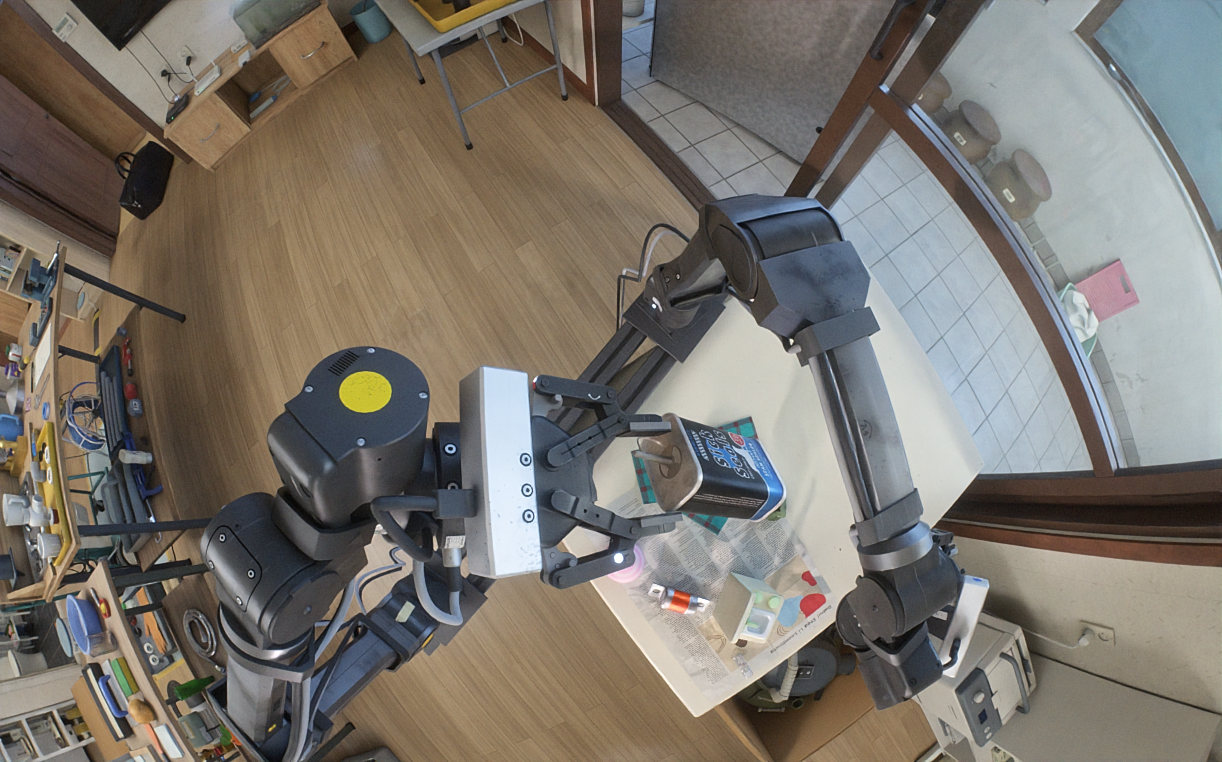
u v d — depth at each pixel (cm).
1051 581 63.6
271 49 127.6
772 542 68.0
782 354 73.9
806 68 108.6
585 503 25.9
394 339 139.9
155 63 97.7
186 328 143.4
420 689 117.4
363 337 140.2
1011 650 64.7
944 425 71.0
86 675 43.7
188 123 123.5
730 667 63.9
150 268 151.4
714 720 115.0
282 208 152.6
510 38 167.3
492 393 18.0
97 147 142.6
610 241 145.2
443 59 166.6
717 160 151.6
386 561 126.1
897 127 59.2
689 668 64.0
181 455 132.3
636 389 69.6
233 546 13.6
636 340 70.4
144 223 158.6
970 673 66.7
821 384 24.8
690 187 148.3
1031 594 72.2
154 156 147.7
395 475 17.4
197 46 111.4
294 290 144.6
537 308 141.0
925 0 36.3
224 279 147.1
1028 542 69.3
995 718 60.2
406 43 137.7
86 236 127.9
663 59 144.0
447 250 145.7
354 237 148.0
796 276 26.4
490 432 17.4
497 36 168.8
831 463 70.2
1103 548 45.3
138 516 93.1
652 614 66.1
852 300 25.9
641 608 66.3
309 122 162.6
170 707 105.9
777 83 122.0
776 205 29.2
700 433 32.8
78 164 115.3
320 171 155.5
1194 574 20.7
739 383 73.0
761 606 57.3
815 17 89.3
